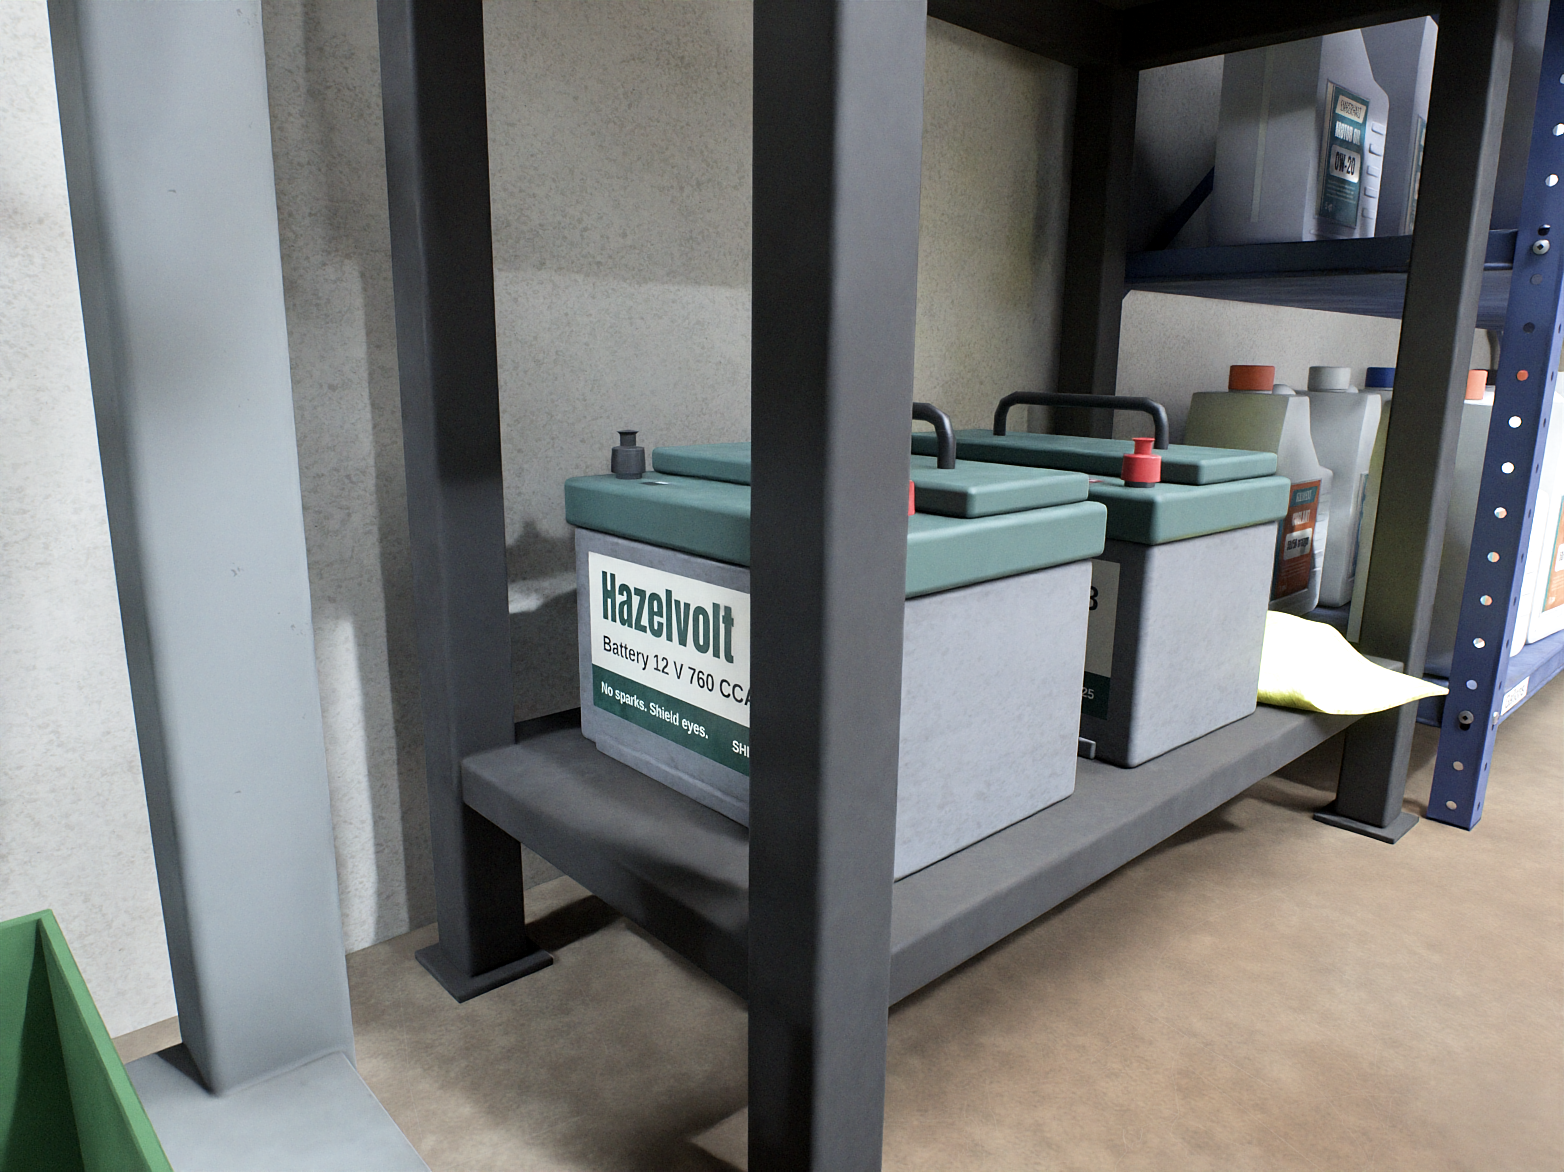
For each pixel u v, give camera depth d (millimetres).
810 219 350
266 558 301
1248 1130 557
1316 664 832
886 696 403
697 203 804
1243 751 673
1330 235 1064
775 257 366
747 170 831
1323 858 868
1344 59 1021
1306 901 798
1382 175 1153
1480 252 814
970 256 1035
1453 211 802
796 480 374
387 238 651
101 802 596
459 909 667
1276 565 1112
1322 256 947
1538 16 833
